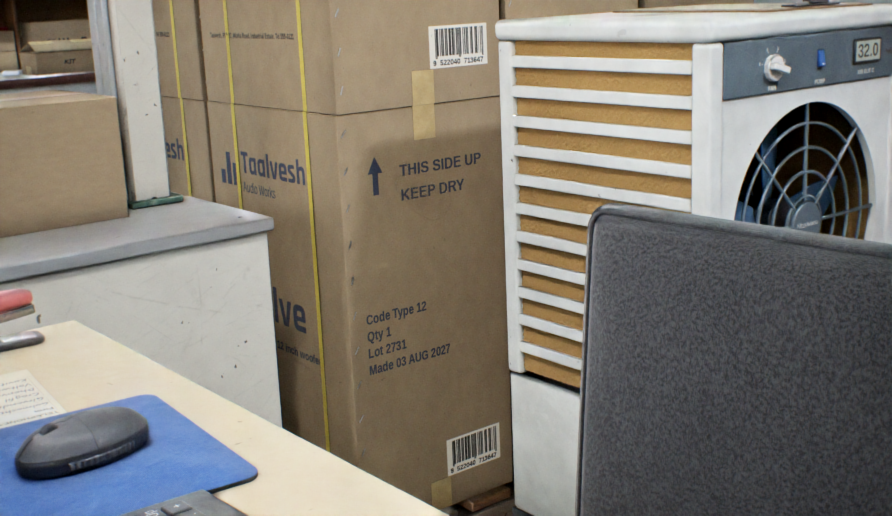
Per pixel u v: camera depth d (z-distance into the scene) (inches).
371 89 75.66
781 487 38.83
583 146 63.97
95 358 45.14
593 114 63.03
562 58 63.65
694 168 57.74
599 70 61.66
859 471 36.62
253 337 72.83
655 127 59.41
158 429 37.05
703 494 41.31
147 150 76.92
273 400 74.50
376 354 79.26
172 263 68.47
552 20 63.84
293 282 82.44
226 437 36.56
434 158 79.88
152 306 68.05
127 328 67.24
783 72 58.91
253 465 34.31
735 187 58.92
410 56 77.26
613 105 61.74
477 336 84.97
